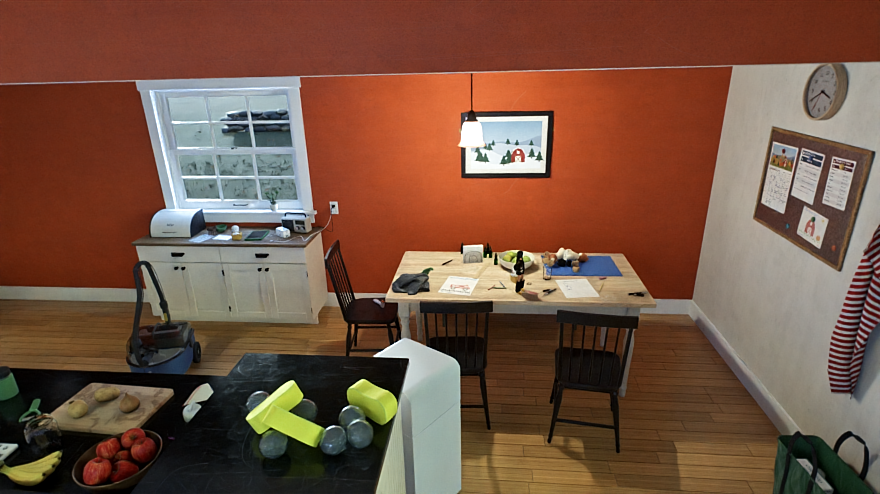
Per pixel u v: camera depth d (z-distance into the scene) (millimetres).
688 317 4495
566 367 3046
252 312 4475
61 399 2127
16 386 2167
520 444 3082
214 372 3888
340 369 2051
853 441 2519
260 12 1738
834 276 2670
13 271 5121
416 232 4540
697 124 3981
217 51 1800
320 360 2116
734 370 3699
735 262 3735
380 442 1654
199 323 4630
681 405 3381
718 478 2797
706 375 3686
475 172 4279
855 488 2358
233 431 1722
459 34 1702
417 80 4069
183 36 1793
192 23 1774
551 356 3972
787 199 3081
